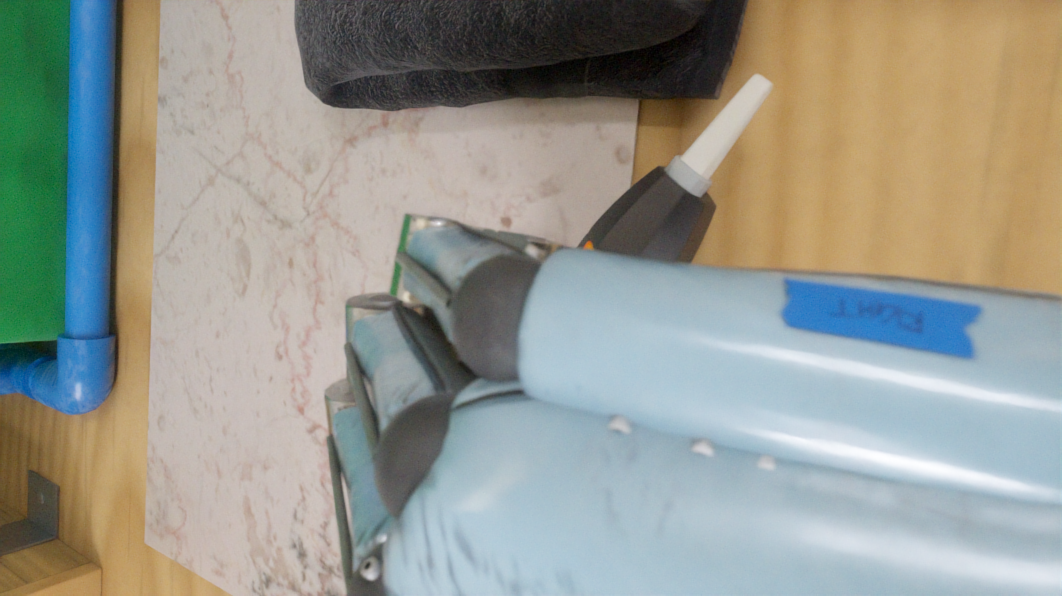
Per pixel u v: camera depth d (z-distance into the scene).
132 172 0.397
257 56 0.332
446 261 0.105
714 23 0.207
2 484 0.507
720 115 0.190
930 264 0.187
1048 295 0.074
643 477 0.076
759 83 0.185
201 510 0.371
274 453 0.337
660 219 0.196
